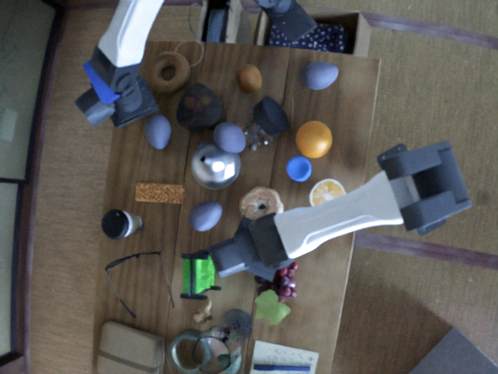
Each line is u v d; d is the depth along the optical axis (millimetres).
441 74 1502
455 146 1536
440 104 1520
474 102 1503
